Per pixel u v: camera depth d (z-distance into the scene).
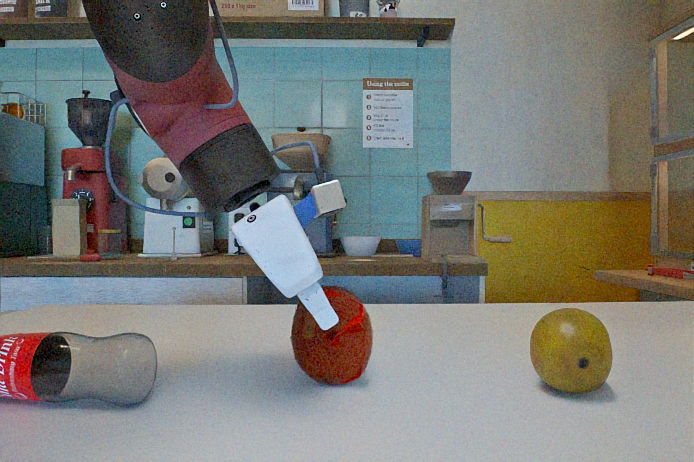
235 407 0.446
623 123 2.298
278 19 2.070
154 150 2.244
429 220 1.773
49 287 1.656
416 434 0.388
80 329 0.772
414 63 2.269
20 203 1.998
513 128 2.286
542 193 2.284
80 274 1.651
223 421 0.413
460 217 1.773
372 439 0.379
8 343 0.443
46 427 0.395
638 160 2.301
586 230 2.297
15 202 1.965
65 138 2.234
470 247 1.824
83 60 2.234
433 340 0.707
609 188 2.298
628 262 2.302
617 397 0.467
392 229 2.270
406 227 2.271
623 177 2.300
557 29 2.289
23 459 0.339
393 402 0.459
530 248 2.291
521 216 2.289
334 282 2.249
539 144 2.290
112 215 2.035
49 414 0.423
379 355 0.626
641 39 2.299
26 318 0.857
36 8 2.108
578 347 0.449
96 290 1.660
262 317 0.883
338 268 1.671
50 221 2.234
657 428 0.393
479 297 1.708
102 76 2.237
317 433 0.390
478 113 2.282
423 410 0.439
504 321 0.845
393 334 0.747
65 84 2.233
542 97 2.289
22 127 2.007
